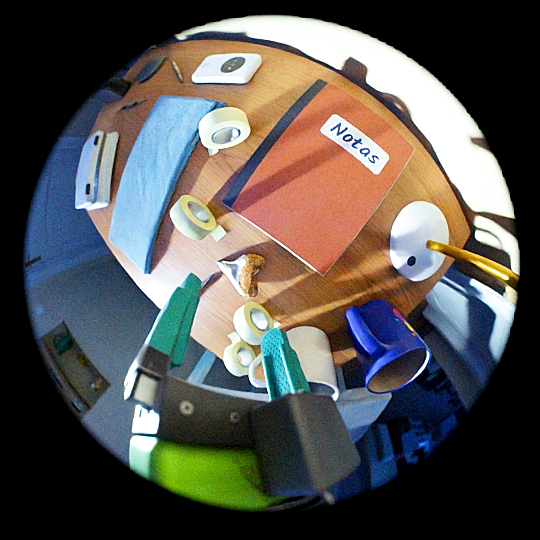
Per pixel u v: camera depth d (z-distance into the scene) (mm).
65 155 252
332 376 142
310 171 151
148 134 157
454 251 95
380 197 145
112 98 118
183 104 137
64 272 595
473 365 311
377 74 75
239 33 73
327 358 164
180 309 72
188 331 67
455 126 52
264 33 70
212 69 110
